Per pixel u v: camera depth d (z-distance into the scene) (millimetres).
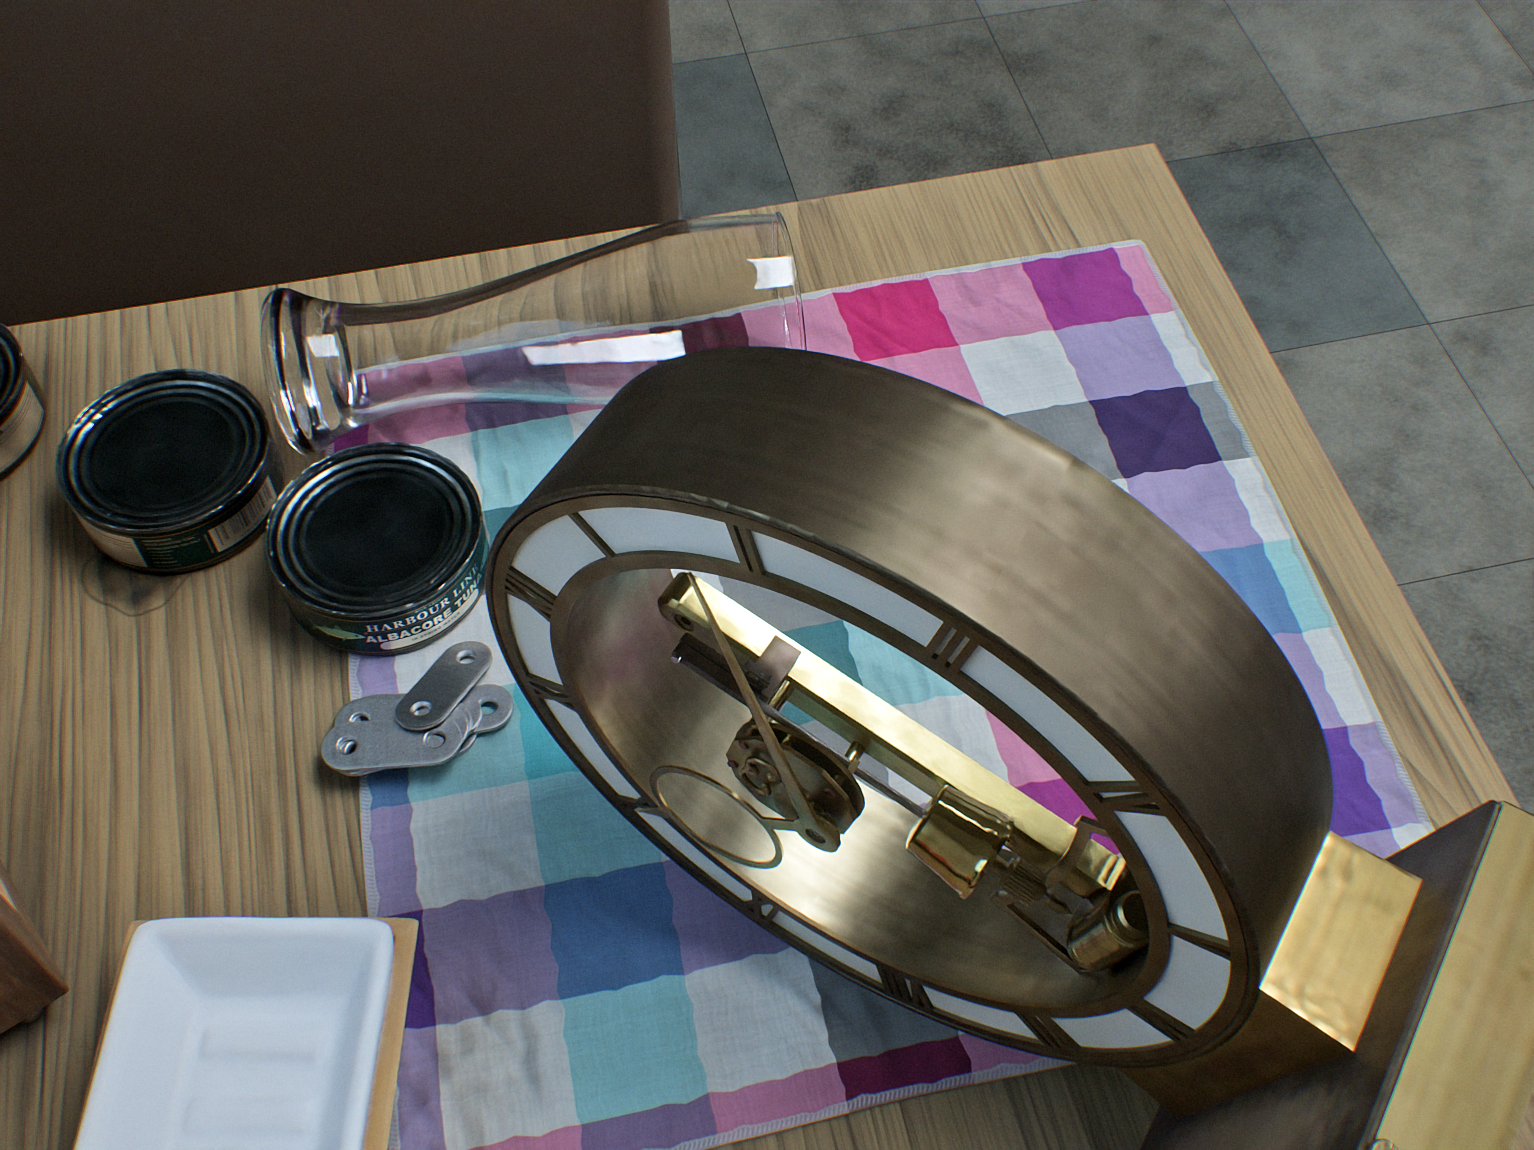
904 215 805
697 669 474
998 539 382
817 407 407
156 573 683
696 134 1950
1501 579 1571
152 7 764
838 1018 571
